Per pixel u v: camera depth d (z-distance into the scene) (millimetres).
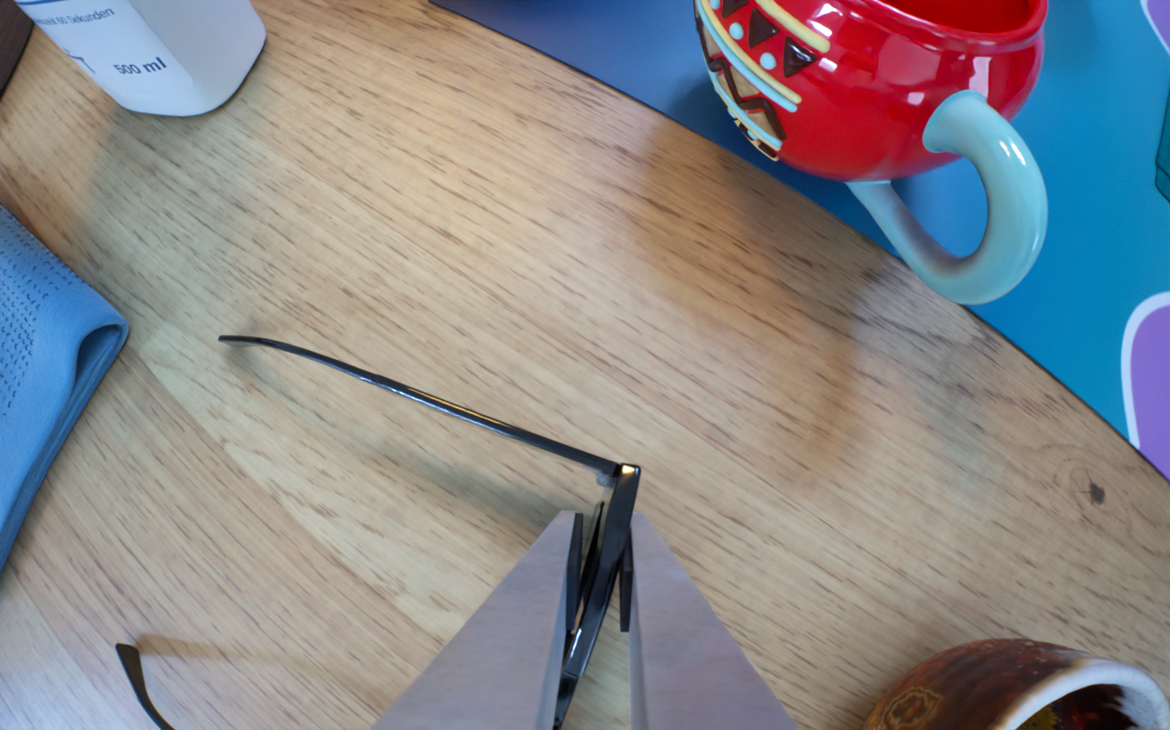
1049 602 145
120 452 181
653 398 175
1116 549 147
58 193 217
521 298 187
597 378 178
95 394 188
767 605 156
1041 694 83
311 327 189
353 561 167
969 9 154
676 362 178
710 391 174
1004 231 105
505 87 211
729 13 135
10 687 156
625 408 175
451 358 183
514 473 172
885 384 171
